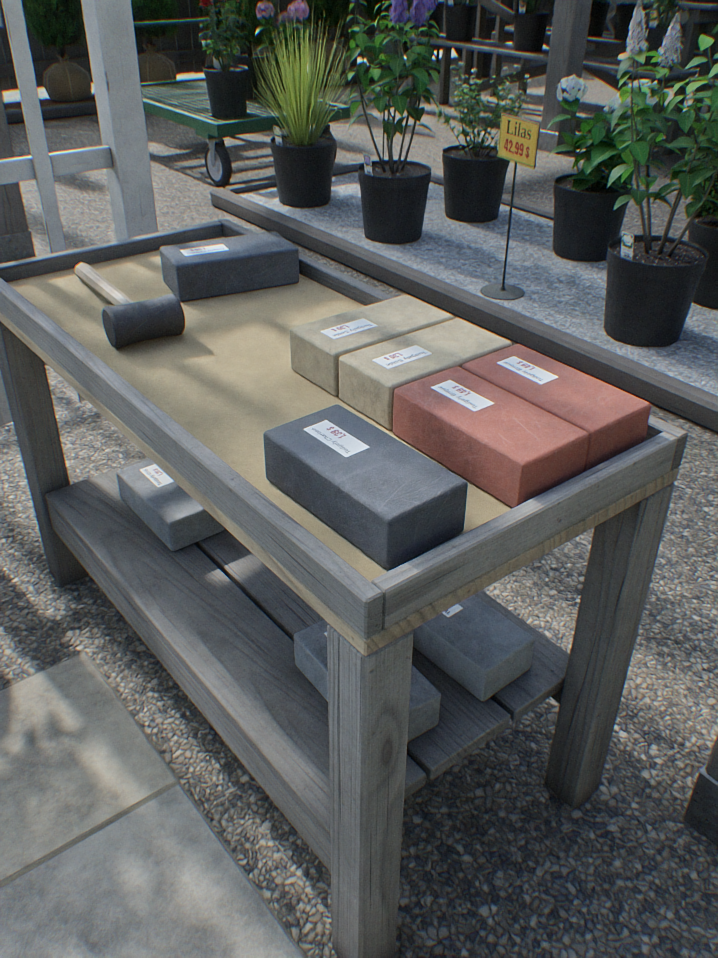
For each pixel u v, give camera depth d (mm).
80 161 1665
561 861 1193
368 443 856
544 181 4299
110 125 1657
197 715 1404
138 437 1020
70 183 4164
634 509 974
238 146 4874
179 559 1393
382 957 1054
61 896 1139
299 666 1183
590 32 5695
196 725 1386
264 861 1188
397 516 754
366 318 1123
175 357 1156
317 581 769
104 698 1427
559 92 3028
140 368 1126
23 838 1210
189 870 1172
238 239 1390
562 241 3140
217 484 876
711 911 1135
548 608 1632
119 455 2076
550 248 3262
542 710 1421
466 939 1101
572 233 3091
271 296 1345
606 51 5179
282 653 1218
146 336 1172
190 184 4174
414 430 951
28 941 1089
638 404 931
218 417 1019
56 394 2335
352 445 851
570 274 3025
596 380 979
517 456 839
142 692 1444
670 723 1401
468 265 3095
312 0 6445
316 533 829
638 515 972
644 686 1468
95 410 2263
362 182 3202
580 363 2466
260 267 1347
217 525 1441
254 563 1386
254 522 835
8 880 1159
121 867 1175
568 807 1266
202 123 3955
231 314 1283
